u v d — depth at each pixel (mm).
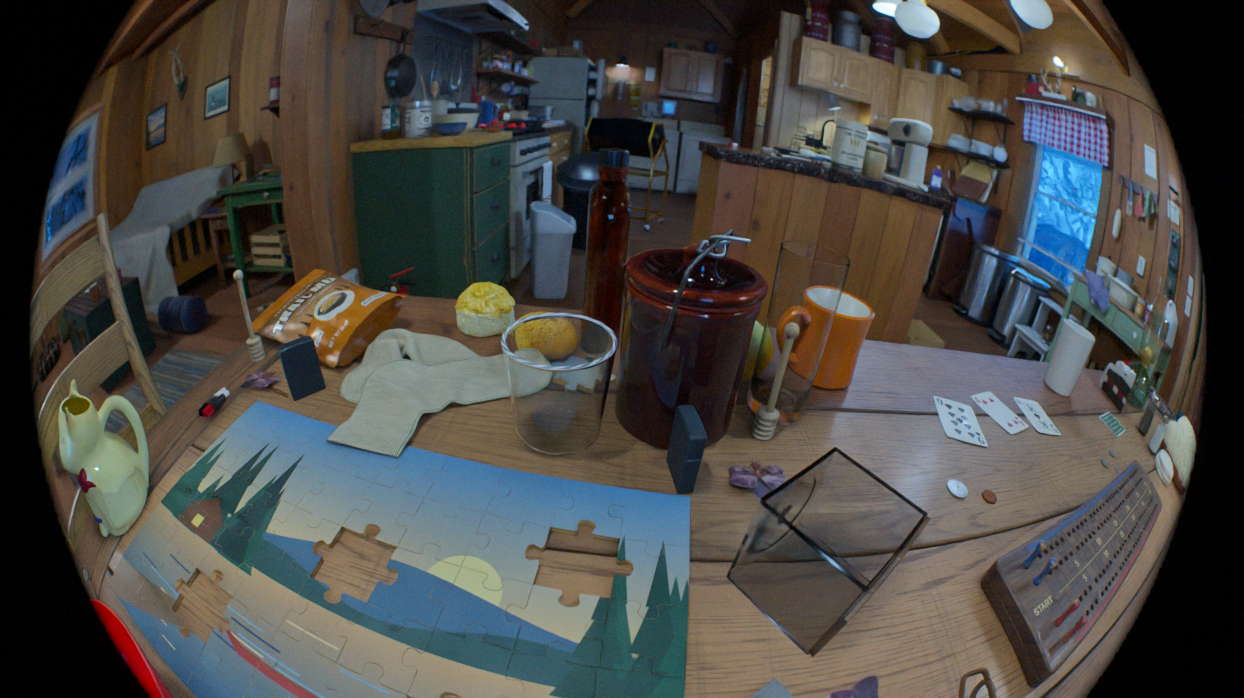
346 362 417
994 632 177
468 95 2915
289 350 336
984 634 179
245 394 348
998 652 160
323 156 1481
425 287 2001
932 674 165
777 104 4067
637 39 5855
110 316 1127
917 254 1881
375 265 1958
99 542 117
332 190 1622
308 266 1617
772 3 5373
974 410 430
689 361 319
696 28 5707
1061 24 1305
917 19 1461
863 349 553
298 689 134
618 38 5861
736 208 1864
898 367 515
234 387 354
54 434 141
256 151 2294
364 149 1682
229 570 181
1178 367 752
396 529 252
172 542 173
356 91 1605
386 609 199
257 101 2114
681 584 241
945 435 387
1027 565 196
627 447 359
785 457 357
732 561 267
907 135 1712
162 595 131
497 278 2323
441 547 246
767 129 4254
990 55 2459
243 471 259
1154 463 266
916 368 516
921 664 175
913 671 172
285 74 1220
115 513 143
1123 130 1067
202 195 2211
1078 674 87
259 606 169
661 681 183
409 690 158
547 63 4058
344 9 1290
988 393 465
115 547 132
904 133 1737
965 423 405
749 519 296
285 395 360
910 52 3300
